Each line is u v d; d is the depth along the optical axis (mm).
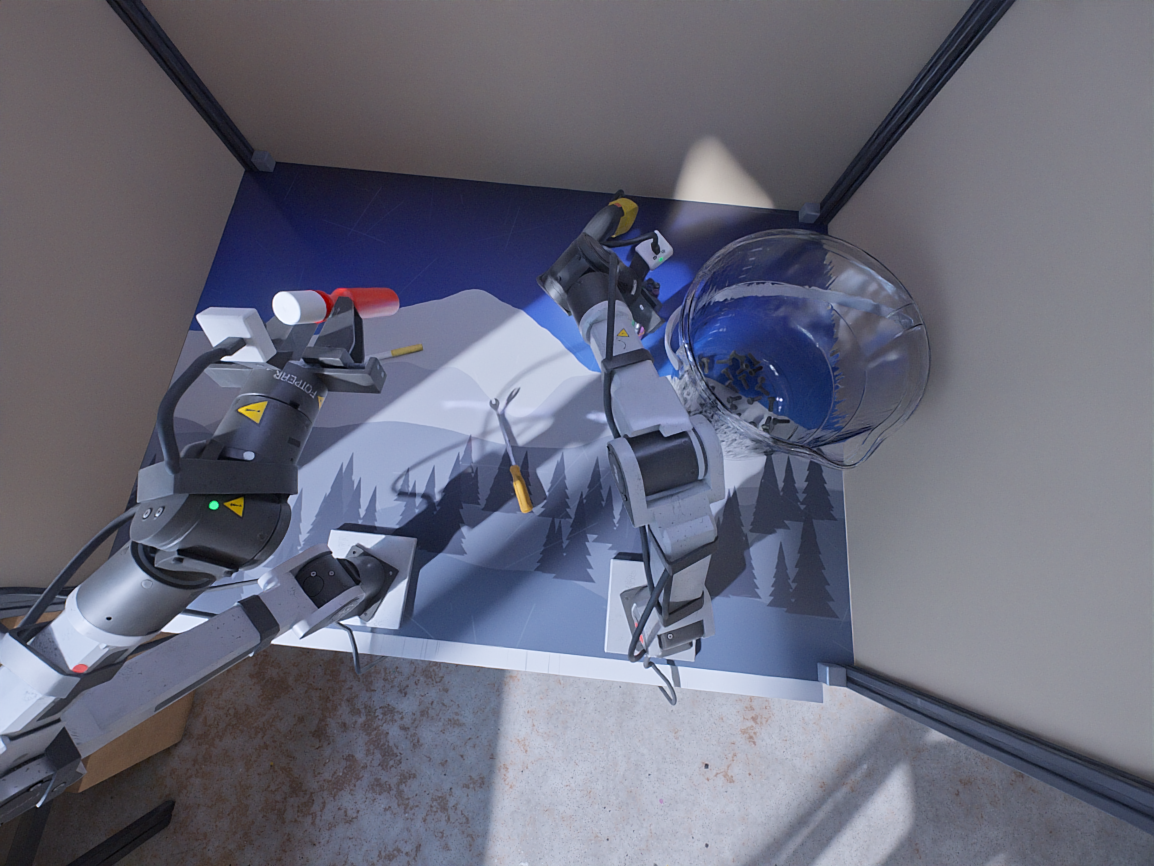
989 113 548
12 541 585
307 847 1324
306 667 1448
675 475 382
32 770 307
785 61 641
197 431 769
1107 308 405
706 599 532
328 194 898
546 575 716
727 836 1345
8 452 572
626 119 751
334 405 784
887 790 1382
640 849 1334
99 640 280
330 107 786
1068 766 374
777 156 789
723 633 697
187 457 276
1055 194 460
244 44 696
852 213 814
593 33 632
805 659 689
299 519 733
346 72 722
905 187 683
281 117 815
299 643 688
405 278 851
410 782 1370
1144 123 391
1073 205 442
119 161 669
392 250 867
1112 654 376
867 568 681
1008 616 464
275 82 751
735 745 1408
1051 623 424
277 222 880
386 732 1404
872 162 753
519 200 901
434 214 889
